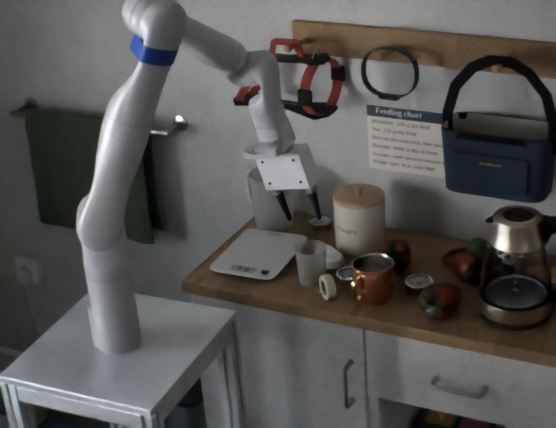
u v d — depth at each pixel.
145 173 3.046
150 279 3.274
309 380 2.578
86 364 2.258
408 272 2.578
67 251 3.390
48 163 3.134
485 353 2.305
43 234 3.409
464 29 2.489
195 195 3.059
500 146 2.403
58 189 3.157
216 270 2.618
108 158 2.093
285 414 2.660
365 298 2.441
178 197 3.090
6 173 3.373
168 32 2.002
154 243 3.206
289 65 2.744
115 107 2.062
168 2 1.993
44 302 3.541
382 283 2.420
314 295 2.517
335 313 2.445
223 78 2.851
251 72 2.256
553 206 2.571
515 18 2.421
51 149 3.105
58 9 3.007
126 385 2.181
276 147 2.280
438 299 2.344
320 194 2.864
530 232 2.249
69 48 3.047
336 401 2.567
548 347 2.257
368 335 2.442
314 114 2.576
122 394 2.154
